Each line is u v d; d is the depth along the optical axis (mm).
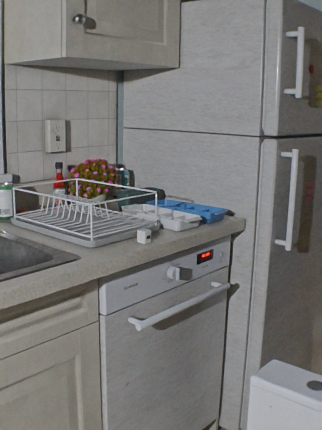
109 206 1855
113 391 1387
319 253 2036
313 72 1727
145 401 1511
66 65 1705
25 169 1730
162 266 1456
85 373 1308
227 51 1645
